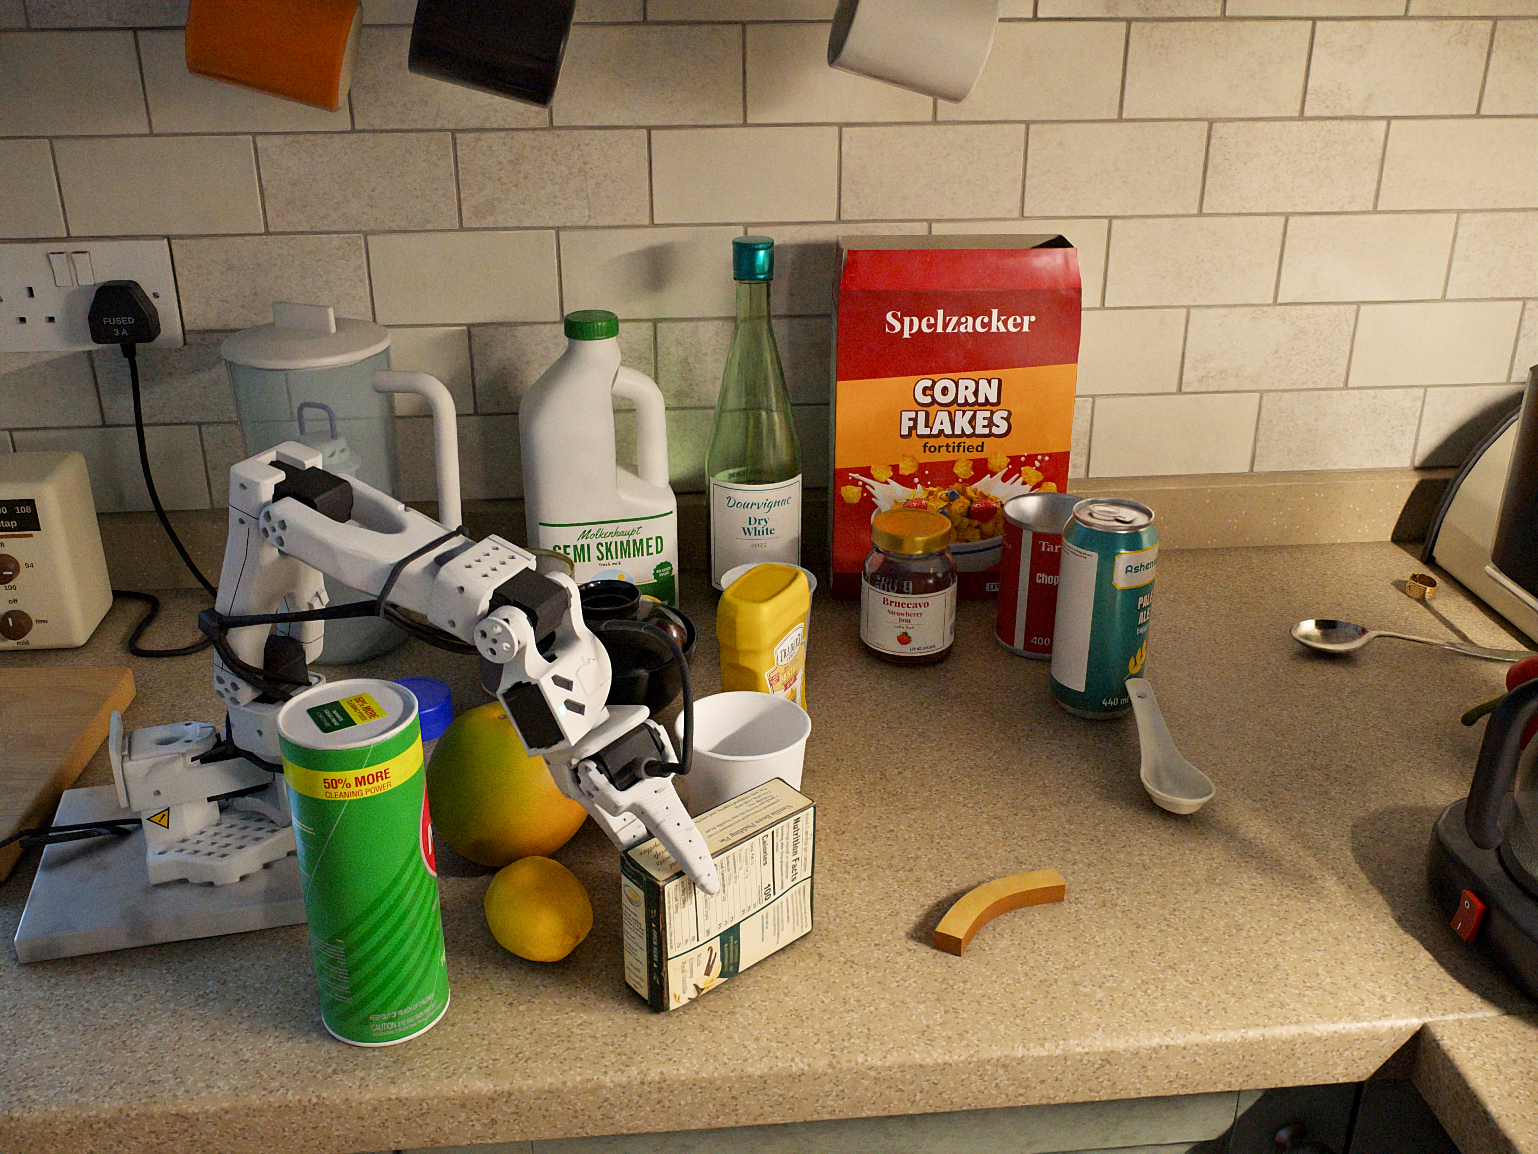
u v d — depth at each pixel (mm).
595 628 779
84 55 1112
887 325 1146
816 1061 750
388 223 1183
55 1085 733
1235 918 853
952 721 1060
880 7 957
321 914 729
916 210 1218
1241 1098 839
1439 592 1258
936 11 965
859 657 1151
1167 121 1209
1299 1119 850
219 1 922
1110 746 1028
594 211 1194
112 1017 778
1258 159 1226
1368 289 1282
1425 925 847
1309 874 892
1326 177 1238
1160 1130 843
